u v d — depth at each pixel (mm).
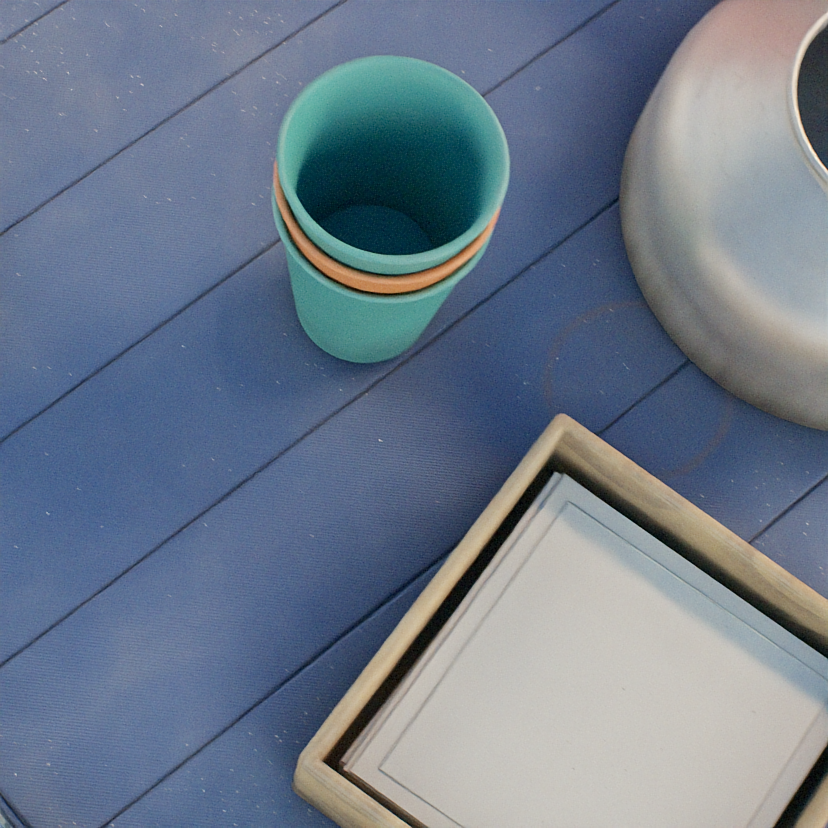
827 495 848
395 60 744
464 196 779
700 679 774
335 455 831
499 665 768
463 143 764
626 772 758
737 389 848
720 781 761
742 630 782
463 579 812
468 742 756
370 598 812
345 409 839
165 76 883
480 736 757
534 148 889
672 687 772
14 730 779
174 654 796
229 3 898
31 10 887
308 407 837
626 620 779
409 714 757
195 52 888
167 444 825
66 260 848
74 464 818
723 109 806
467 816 747
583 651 773
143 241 855
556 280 869
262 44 893
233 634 802
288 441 831
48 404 827
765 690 775
